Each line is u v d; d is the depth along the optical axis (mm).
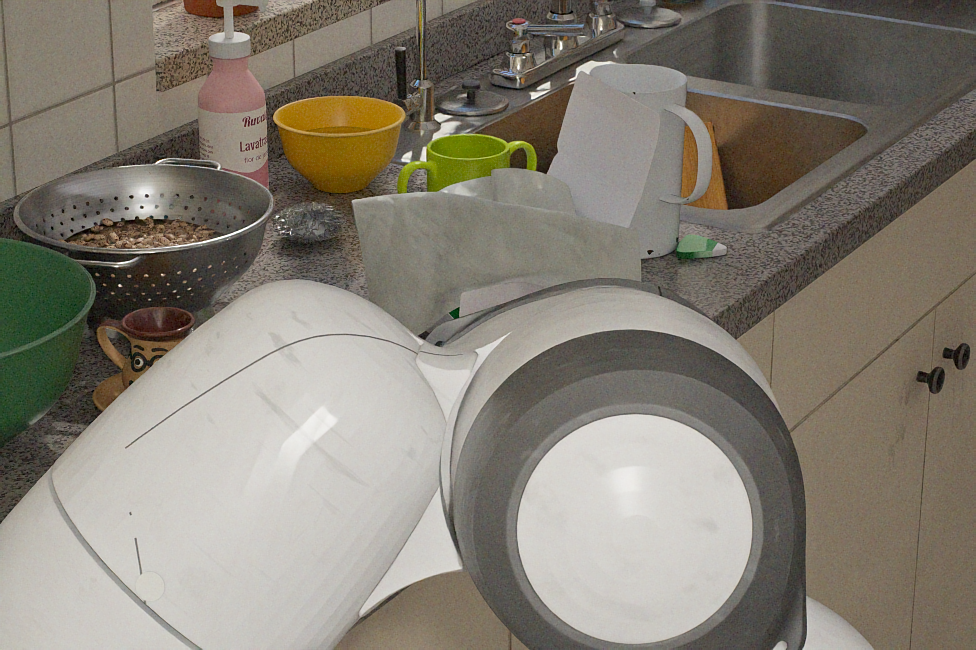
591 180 2199
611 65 2360
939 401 2872
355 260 2337
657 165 2305
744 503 710
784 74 3236
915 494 2863
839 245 2435
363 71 2738
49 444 1955
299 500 763
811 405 2516
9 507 1851
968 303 2894
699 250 2342
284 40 2610
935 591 3004
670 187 2324
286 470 762
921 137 2691
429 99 2689
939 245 2763
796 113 2789
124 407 791
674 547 703
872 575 2787
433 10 2873
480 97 2789
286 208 2389
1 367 1811
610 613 711
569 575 708
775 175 2823
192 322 1987
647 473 702
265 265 2325
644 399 707
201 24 2552
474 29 2929
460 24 2899
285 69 2636
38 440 1962
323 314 780
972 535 3091
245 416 764
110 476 775
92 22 2343
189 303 2125
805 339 2466
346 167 2474
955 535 3029
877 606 2824
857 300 2572
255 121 2408
